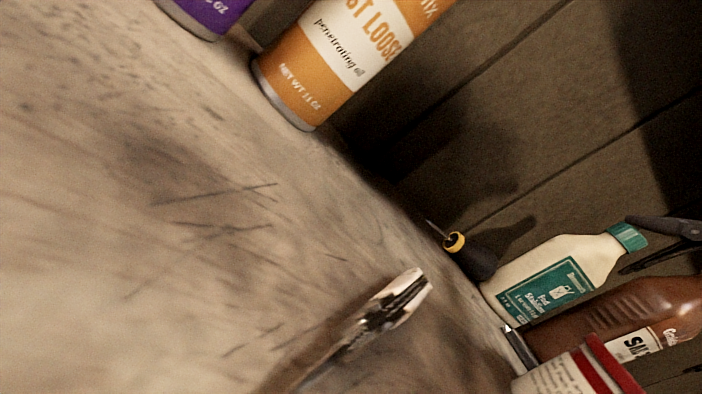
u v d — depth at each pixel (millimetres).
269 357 109
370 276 209
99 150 106
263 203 161
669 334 463
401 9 230
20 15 118
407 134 422
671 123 480
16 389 64
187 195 123
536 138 458
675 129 487
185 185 126
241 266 123
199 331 95
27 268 75
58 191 89
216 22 217
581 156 495
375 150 433
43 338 70
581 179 513
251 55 290
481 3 351
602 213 563
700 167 535
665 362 908
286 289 136
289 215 174
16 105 96
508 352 388
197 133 153
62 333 73
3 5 115
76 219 88
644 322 458
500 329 432
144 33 171
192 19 209
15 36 111
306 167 234
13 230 77
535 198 521
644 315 459
